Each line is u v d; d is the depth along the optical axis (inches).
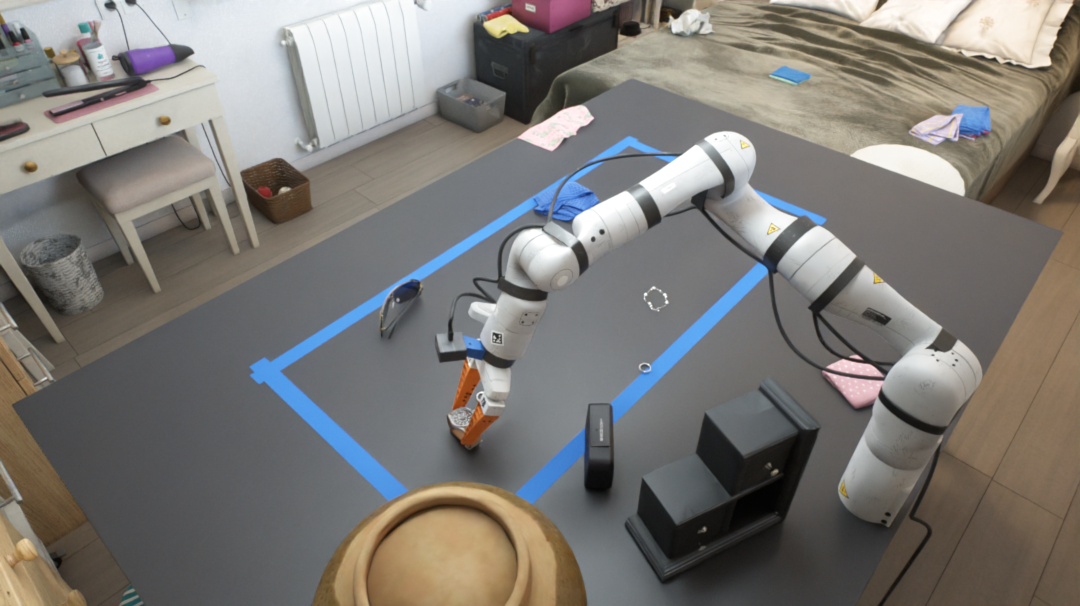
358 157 137.18
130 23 100.53
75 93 86.58
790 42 119.53
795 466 39.43
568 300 58.57
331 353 53.85
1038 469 82.55
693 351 54.09
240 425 48.57
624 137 79.91
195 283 108.04
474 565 27.41
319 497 44.26
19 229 102.06
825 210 68.78
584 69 112.26
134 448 47.09
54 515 73.75
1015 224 67.04
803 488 44.83
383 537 28.32
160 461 46.30
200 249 114.59
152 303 104.51
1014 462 83.29
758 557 41.26
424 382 51.62
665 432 48.19
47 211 103.72
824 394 50.81
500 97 143.95
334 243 64.53
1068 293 106.66
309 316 57.02
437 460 46.40
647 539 41.27
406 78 135.64
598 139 79.54
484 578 27.01
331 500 44.10
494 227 66.48
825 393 50.89
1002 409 89.43
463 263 62.32
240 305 58.02
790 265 39.35
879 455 39.76
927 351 36.45
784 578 40.29
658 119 83.27
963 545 75.20
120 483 45.01
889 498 41.21
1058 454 84.18
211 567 40.72
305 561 41.01
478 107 140.23
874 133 96.56
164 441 47.53
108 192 95.71
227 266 111.23
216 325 56.19
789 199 70.25
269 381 51.64
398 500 30.94
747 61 115.09
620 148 77.97
